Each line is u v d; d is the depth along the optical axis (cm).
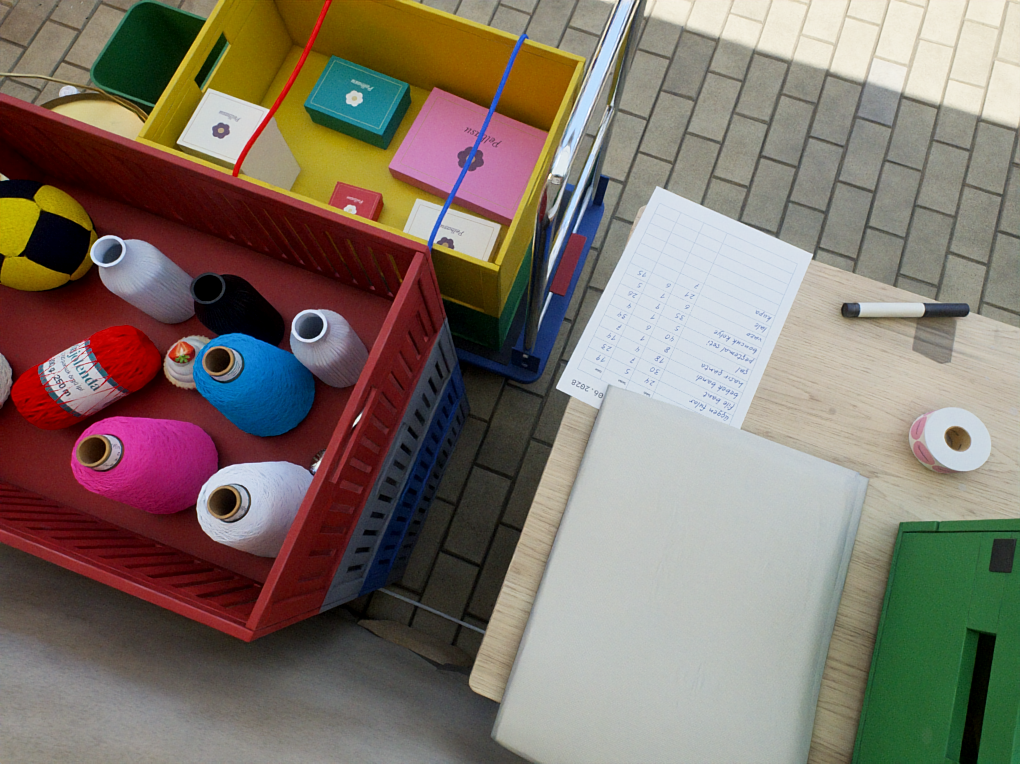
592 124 166.8
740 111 168.1
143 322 83.6
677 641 66.3
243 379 66.5
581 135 71.0
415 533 136.0
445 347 91.5
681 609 67.2
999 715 49.1
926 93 169.9
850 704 66.0
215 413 80.6
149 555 69.1
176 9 140.7
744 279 78.0
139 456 64.7
